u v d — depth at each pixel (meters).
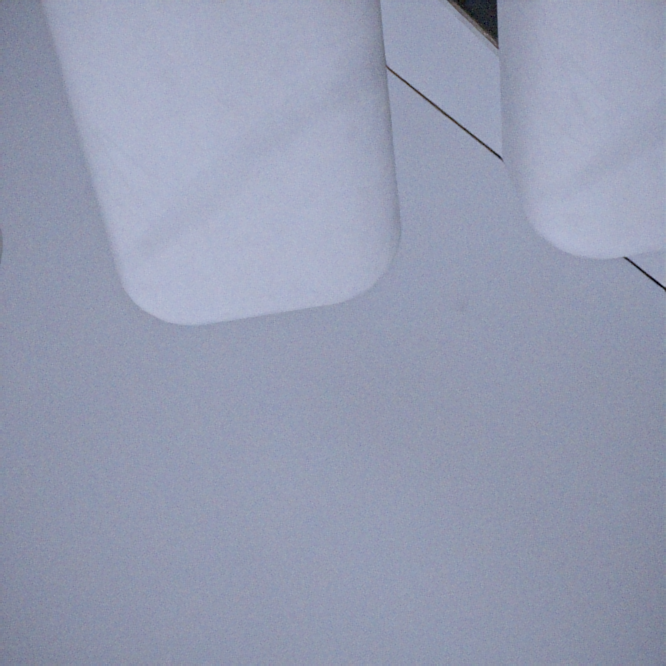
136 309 0.554
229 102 0.052
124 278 0.059
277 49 0.051
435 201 0.571
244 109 0.052
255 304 0.059
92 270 0.560
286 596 0.512
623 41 0.052
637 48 0.053
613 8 0.051
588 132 0.055
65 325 0.551
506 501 0.525
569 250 0.061
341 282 0.059
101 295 0.556
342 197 0.056
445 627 0.508
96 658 0.504
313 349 0.548
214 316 0.059
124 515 0.523
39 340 0.549
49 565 0.516
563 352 0.547
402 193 0.573
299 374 0.544
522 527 0.522
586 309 0.554
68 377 0.543
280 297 0.059
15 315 0.553
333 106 0.053
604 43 0.052
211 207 0.055
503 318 0.552
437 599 0.512
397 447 0.533
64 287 0.557
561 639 0.506
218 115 0.052
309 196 0.055
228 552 0.518
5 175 0.576
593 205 0.058
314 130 0.053
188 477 0.529
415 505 0.525
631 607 0.511
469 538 0.520
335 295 0.059
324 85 0.052
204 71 0.051
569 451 0.532
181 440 0.534
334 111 0.053
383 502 0.525
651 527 0.522
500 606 0.511
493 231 0.566
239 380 0.543
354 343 0.549
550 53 0.054
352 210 0.056
